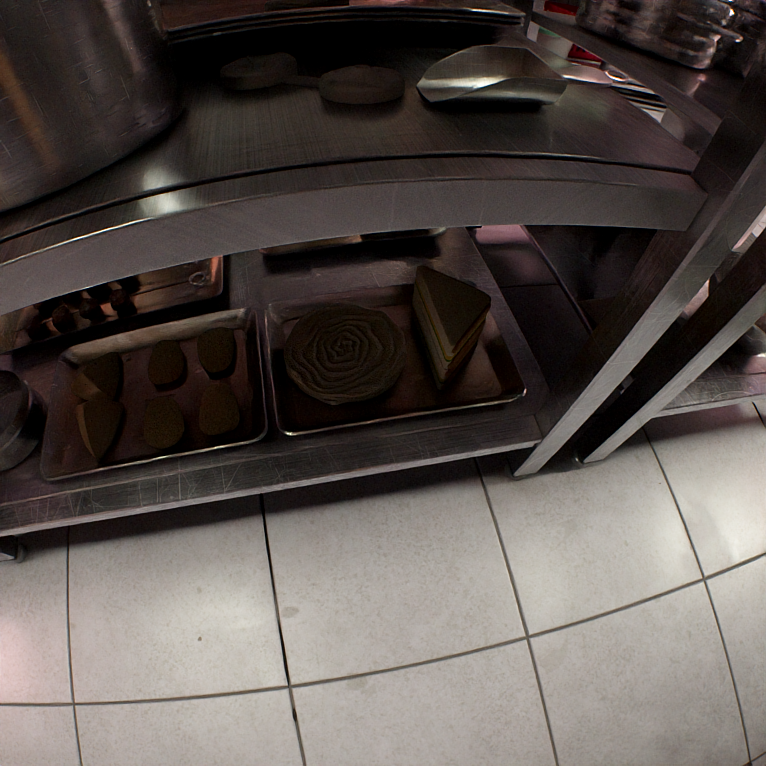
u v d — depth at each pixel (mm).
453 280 482
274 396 498
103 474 486
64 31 119
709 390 500
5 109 132
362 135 199
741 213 191
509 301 805
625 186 190
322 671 544
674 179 197
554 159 199
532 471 609
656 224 217
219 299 597
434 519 628
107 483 481
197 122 215
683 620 556
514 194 194
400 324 569
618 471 657
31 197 179
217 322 562
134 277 616
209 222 182
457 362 492
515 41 315
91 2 117
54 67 130
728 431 689
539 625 564
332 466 489
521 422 511
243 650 554
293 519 629
